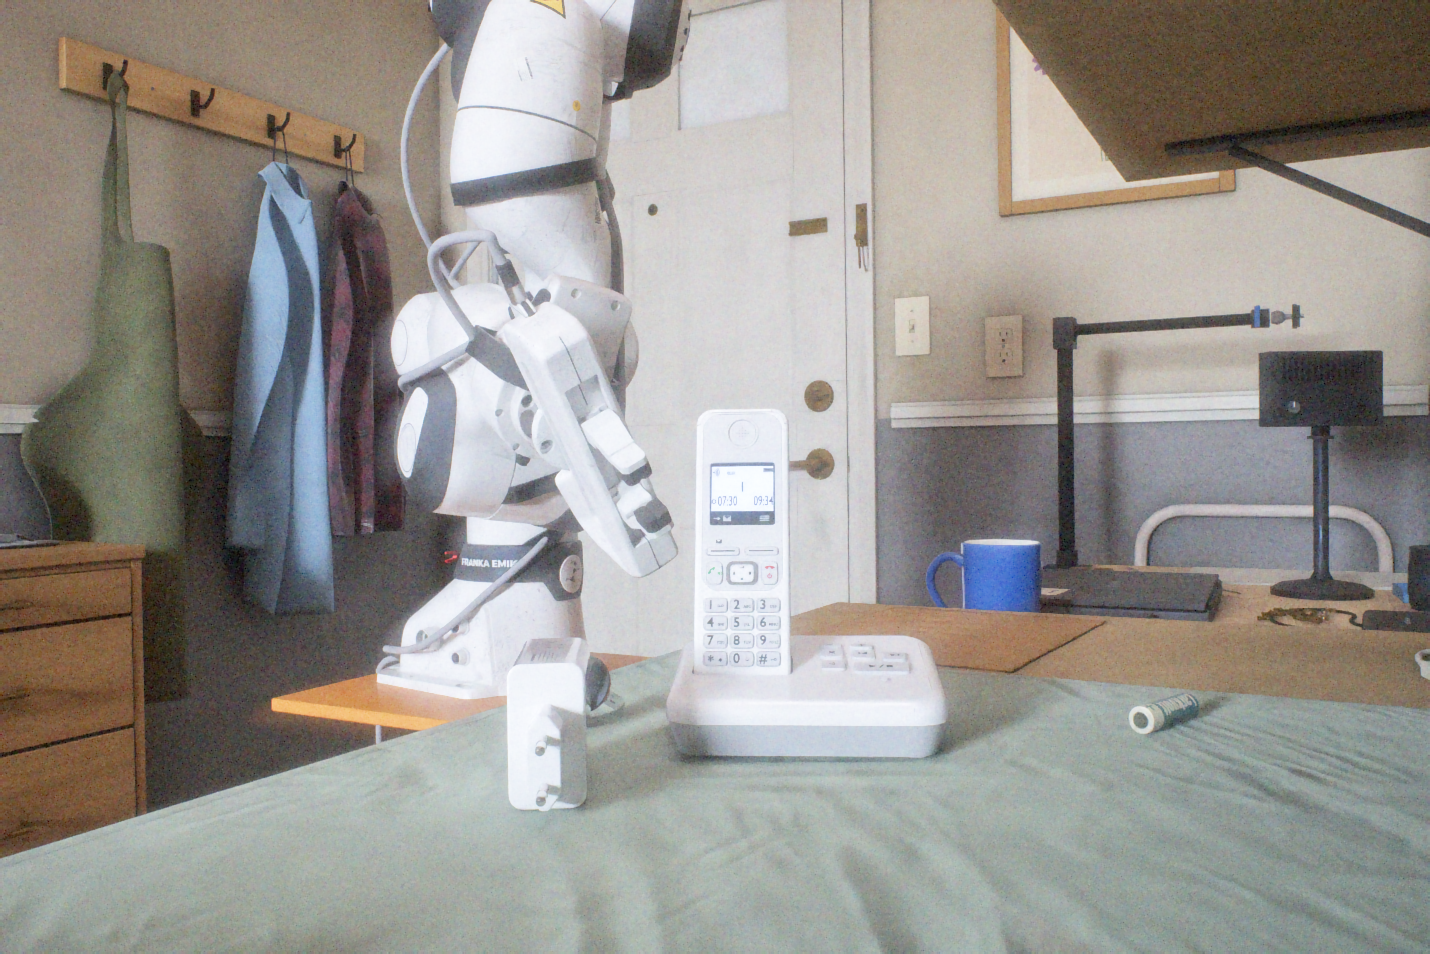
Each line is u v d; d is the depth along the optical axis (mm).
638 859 402
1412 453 1806
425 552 2737
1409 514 1809
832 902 361
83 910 359
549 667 457
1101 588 1294
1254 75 608
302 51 2411
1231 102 656
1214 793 469
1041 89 2074
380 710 996
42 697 1614
